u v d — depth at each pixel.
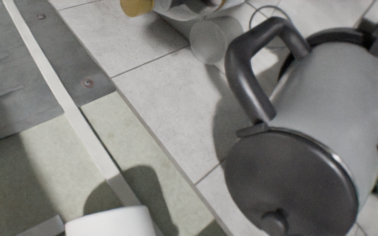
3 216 0.239
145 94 0.368
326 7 0.231
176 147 0.313
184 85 0.389
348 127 0.124
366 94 0.141
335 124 0.128
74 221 0.184
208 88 0.391
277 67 0.321
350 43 0.199
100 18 0.483
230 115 0.357
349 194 0.101
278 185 0.145
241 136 0.173
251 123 0.177
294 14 0.273
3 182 0.266
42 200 0.259
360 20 0.198
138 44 0.443
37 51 0.405
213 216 0.259
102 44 0.432
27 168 0.282
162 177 0.293
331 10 0.227
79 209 0.257
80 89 0.367
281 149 0.140
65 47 0.423
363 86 0.147
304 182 0.126
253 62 0.357
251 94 0.169
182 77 0.401
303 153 0.126
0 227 0.230
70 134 0.322
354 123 0.126
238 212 0.255
